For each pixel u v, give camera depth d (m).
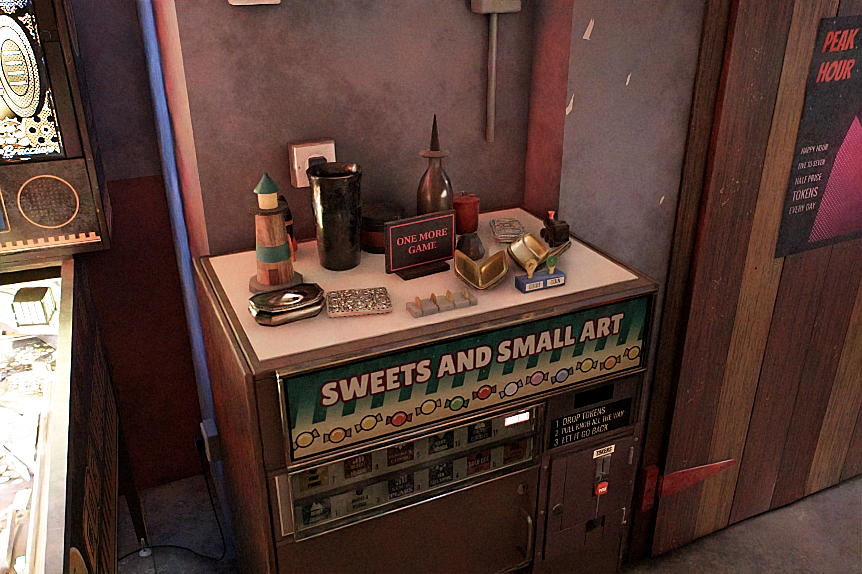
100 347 1.993
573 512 1.552
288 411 1.168
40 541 1.259
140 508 2.318
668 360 2.075
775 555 2.402
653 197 1.834
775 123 1.864
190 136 1.510
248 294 1.364
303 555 1.303
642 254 1.893
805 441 2.489
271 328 1.246
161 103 1.930
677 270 1.952
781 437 2.418
